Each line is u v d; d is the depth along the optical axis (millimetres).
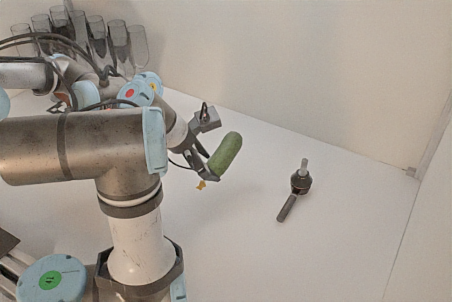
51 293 527
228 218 938
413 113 955
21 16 1221
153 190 474
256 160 1082
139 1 1185
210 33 1122
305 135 1246
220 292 803
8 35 1206
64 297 523
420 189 946
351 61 959
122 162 432
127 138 425
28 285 535
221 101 1250
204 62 1194
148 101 679
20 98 1288
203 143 1131
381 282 820
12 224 923
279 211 954
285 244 886
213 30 1110
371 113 1011
